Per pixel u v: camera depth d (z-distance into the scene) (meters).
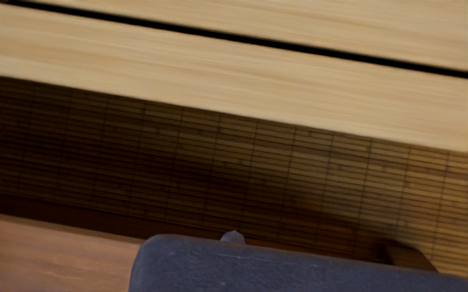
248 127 1.380
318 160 1.374
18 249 0.658
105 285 0.654
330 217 1.371
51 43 0.963
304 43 0.947
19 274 0.658
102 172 1.394
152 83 0.955
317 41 0.945
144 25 1.251
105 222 1.191
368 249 1.367
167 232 1.186
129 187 1.391
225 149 1.382
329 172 1.372
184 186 1.385
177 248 0.101
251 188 1.380
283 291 0.098
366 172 1.368
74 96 1.399
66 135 1.398
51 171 1.400
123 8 0.958
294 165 1.375
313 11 0.945
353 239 1.369
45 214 1.196
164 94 0.955
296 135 1.375
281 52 0.947
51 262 0.657
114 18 1.254
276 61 0.947
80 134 1.397
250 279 0.099
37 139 1.401
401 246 1.364
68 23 0.962
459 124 0.934
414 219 1.363
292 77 0.946
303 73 0.945
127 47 0.957
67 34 0.962
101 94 1.395
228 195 1.382
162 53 0.955
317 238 1.372
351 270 0.103
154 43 0.956
